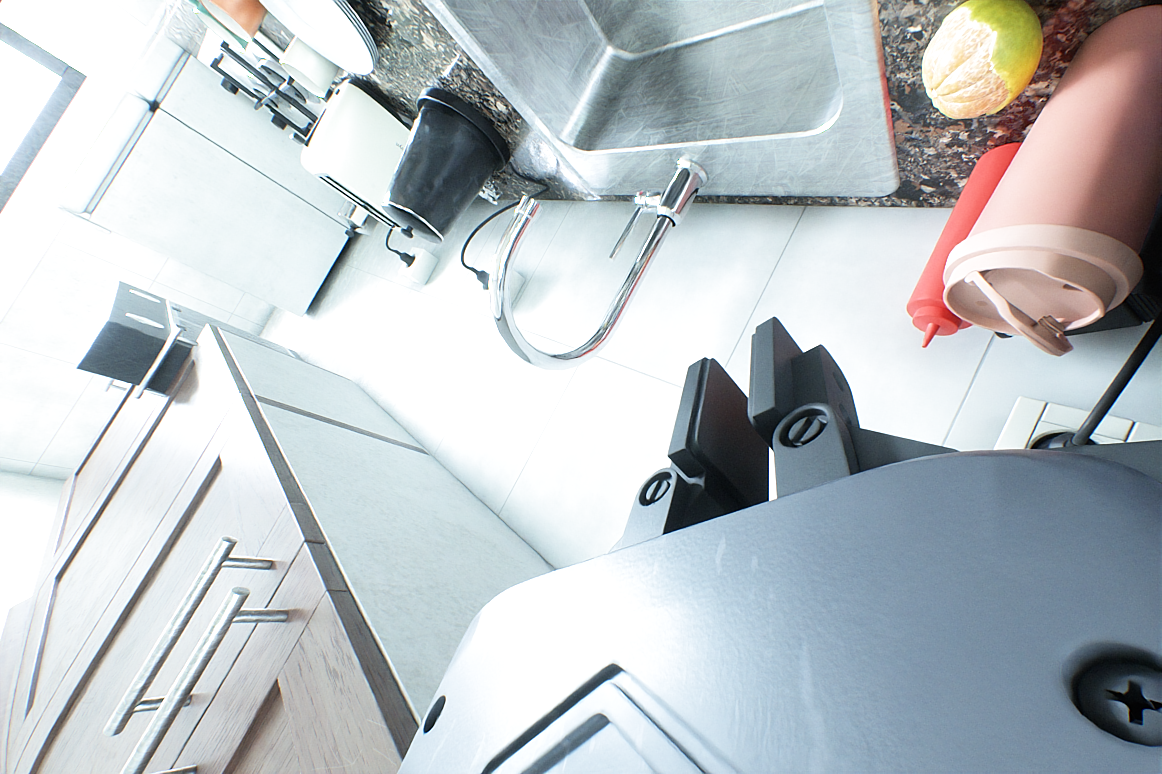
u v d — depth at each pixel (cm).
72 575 89.0
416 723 26.4
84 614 73.3
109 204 129.5
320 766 26.9
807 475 7.3
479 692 6.8
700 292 66.3
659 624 5.2
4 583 129.2
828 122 47.5
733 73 59.5
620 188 80.1
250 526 46.3
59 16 148.7
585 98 75.2
